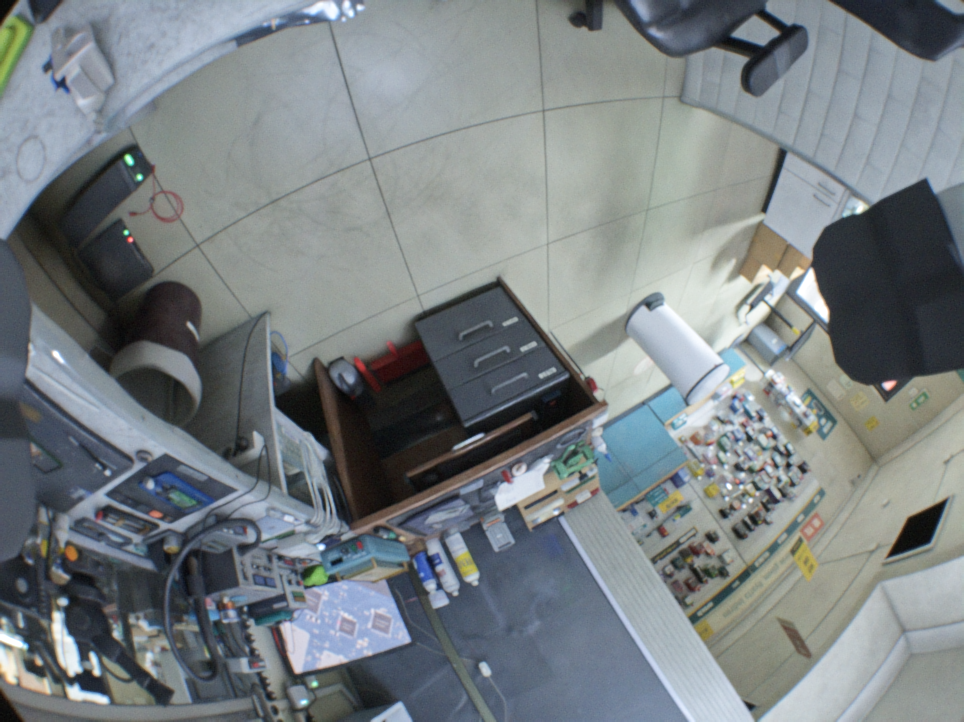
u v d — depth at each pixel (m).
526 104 1.009
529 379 1.228
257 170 0.776
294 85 0.662
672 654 1.027
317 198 0.938
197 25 0.125
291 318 1.188
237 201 0.803
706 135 1.421
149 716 0.206
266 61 0.571
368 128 0.859
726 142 1.510
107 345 0.701
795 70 0.677
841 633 0.846
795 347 3.038
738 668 1.871
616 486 3.305
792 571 2.717
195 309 0.873
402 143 0.943
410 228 1.180
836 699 0.620
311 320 1.242
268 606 0.810
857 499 2.911
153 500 0.443
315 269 1.107
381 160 0.953
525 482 1.284
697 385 1.973
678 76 1.106
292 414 1.530
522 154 1.154
